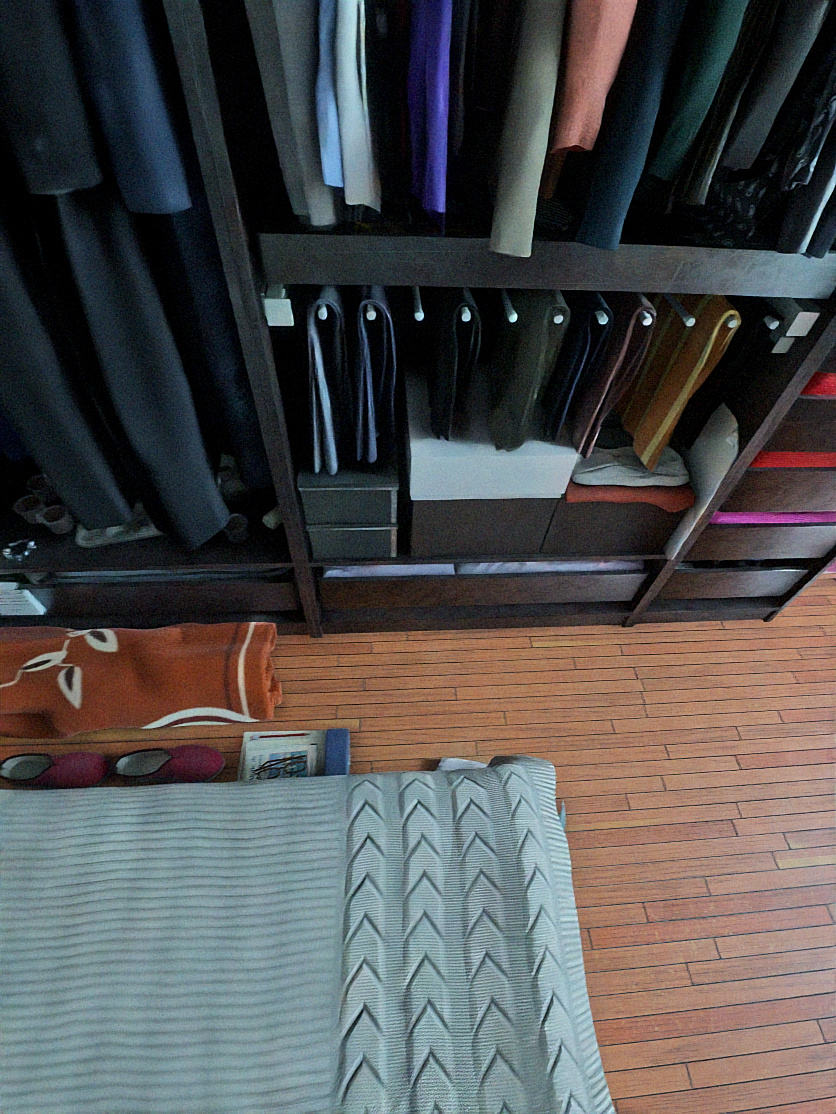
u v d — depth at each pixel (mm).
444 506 1179
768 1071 996
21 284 718
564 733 1421
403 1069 669
